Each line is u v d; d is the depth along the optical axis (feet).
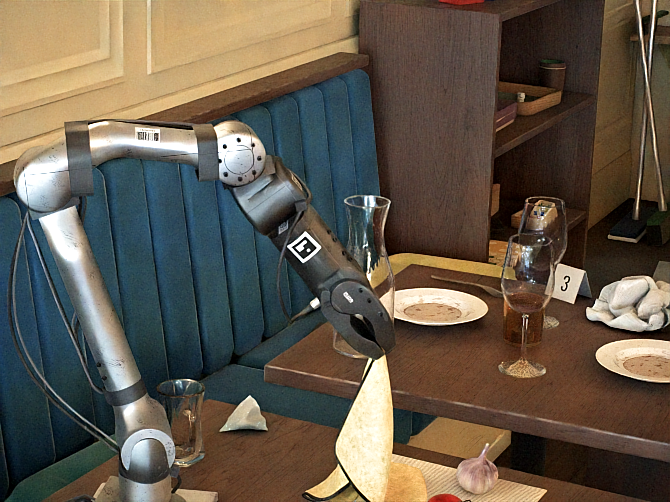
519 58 15.294
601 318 9.159
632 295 9.230
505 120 13.552
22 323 8.873
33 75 9.304
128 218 9.766
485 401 8.058
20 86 9.207
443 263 12.452
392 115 13.041
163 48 10.518
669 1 20.512
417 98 12.906
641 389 8.269
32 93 9.313
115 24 9.972
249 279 11.078
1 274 8.704
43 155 6.073
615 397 8.156
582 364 8.589
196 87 10.960
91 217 9.427
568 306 9.495
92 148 6.116
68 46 9.607
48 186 6.081
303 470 7.226
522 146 15.504
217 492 6.988
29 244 8.953
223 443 7.484
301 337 11.451
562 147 15.327
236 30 11.343
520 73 15.327
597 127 19.766
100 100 9.965
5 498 8.837
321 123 11.984
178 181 10.255
